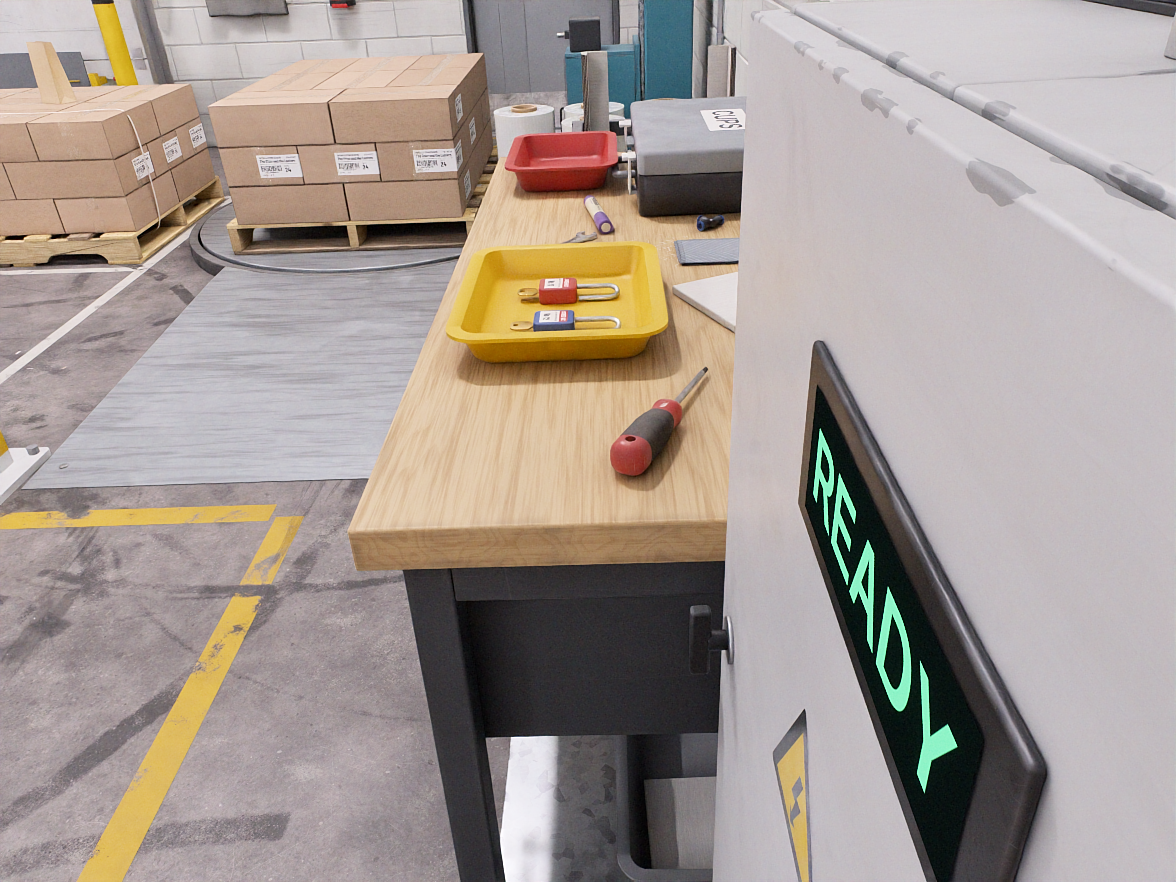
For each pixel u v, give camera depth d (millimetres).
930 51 291
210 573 2017
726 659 632
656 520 671
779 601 412
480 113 4233
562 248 1105
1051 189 161
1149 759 126
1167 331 119
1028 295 157
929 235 204
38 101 4120
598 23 3685
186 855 1409
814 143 315
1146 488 124
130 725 1643
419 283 3374
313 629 1840
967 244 183
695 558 686
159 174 4103
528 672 835
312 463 2395
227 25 5545
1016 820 162
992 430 173
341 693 1684
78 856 1419
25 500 2313
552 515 682
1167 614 121
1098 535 137
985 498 177
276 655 1780
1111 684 135
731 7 3131
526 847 1143
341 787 1503
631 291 1064
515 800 1203
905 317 222
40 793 1526
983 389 177
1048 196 157
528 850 1139
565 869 1115
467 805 867
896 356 230
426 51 5601
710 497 694
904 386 224
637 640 813
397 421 822
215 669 1754
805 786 365
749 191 463
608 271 1110
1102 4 371
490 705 857
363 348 2945
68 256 4040
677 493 700
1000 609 172
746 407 496
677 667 829
